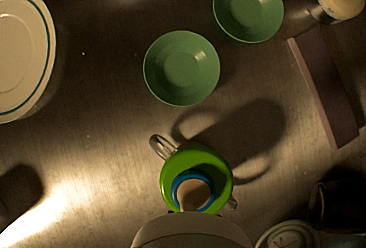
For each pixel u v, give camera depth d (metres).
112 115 0.346
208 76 0.333
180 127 0.351
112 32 0.334
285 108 0.353
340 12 0.286
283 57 0.345
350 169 0.367
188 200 0.256
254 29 0.332
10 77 0.331
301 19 0.340
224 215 0.367
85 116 0.345
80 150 0.350
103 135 0.349
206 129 0.352
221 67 0.344
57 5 0.327
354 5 0.278
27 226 0.361
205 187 0.269
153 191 0.360
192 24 0.337
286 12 0.338
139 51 0.338
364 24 0.342
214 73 0.328
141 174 0.356
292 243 0.367
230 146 0.356
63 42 0.333
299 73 0.348
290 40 0.332
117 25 0.333
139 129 0.350
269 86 0.349
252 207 0.367
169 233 0.127
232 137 0.355
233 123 0.353
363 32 0.344
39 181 0.353
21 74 0.332
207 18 0.336
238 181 0.362
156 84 0.330
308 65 0.326
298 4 0.337
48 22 0.315
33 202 0.357
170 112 0.348
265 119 0.353
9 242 0.363
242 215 0.368
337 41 0.344
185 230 0.127
